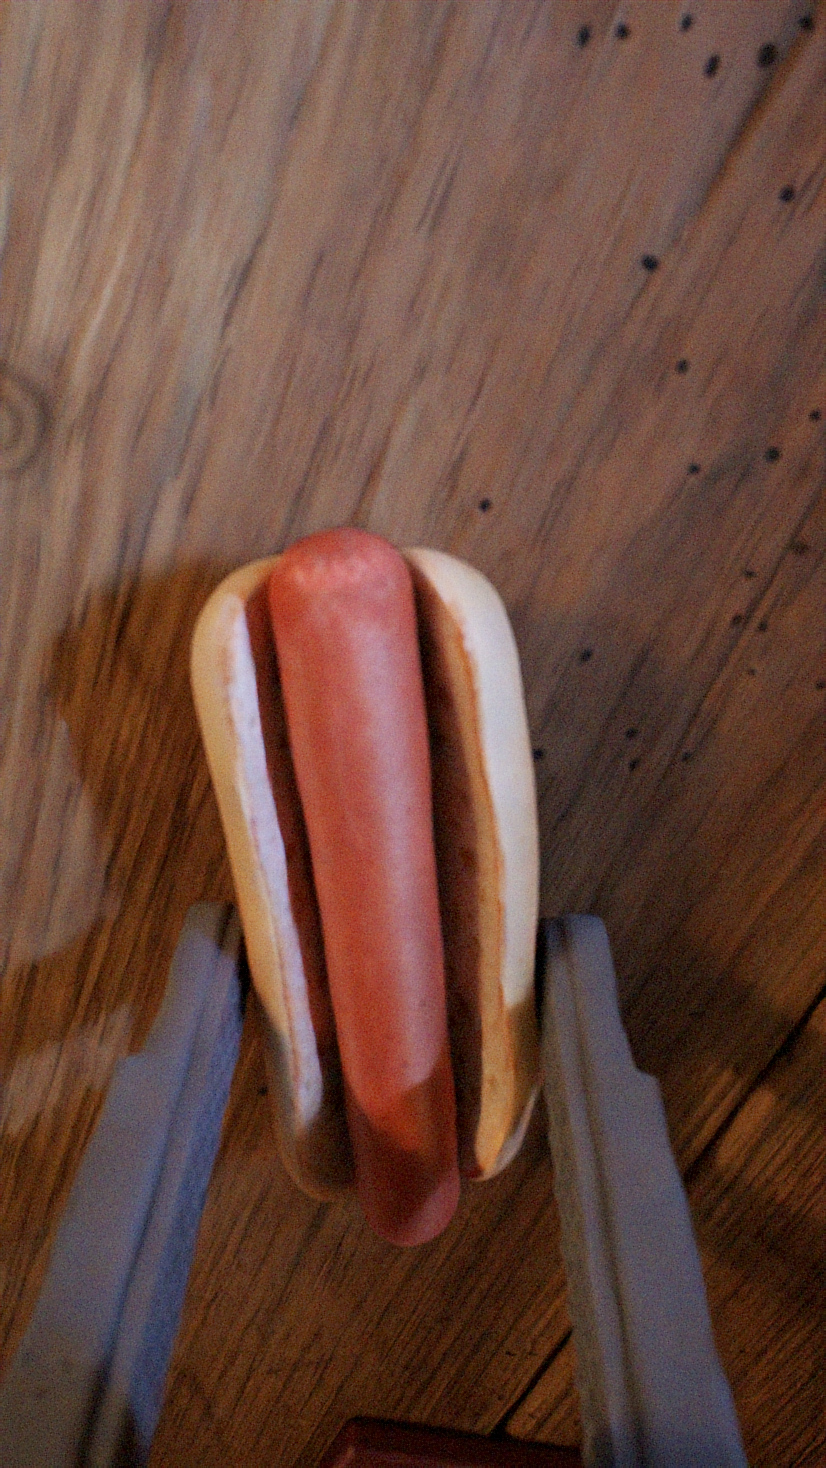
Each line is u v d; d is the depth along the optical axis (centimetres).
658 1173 12.9
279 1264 23.6
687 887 18.7
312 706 12.4
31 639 15.7
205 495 14.7
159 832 17.6
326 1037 16.7
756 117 12.7
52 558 15.1
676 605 15.9
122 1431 10.4
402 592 12.1
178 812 17.4
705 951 19.5
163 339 13.7
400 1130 15.8
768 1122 22.0
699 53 12.4
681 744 17.2
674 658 16.4
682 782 17.6
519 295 13.6
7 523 14.8
